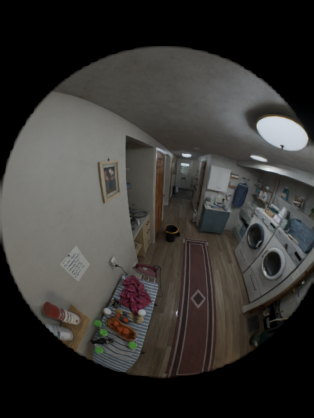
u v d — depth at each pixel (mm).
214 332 640
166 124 705
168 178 3916
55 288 186
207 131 729
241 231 2445
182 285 1489
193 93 235
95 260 518
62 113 125
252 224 1577
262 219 1255
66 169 272
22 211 99
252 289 1002
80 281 360
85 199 425
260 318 507
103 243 609
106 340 238
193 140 1204
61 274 248
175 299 1256
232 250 2188
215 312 955
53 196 236
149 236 2202
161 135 1107
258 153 787
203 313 983
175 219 3476
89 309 354
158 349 483
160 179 2244
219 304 1073
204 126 625
